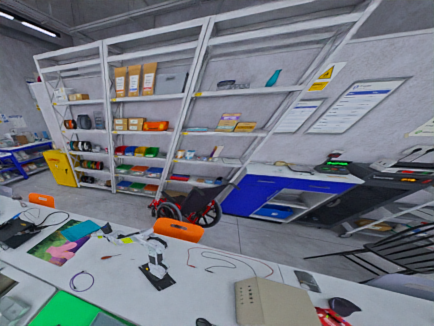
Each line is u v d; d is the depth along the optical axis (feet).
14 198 4.254
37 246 3.328
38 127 14.021
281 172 5.365
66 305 2.351
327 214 6.698
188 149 7.036
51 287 2.601
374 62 3.737
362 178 4.713
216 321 2.061
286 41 3.908
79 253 3.130
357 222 6.078
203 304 2.244
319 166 5.322
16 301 2.341
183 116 5.212
